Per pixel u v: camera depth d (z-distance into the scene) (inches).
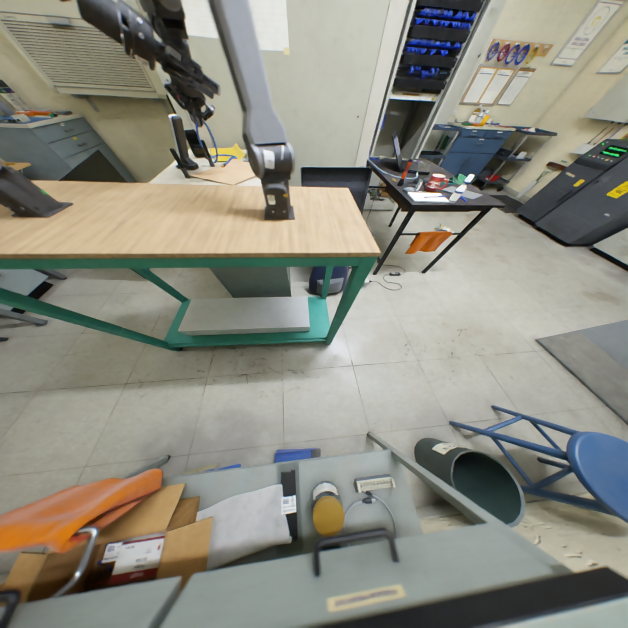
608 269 74.28
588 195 74.50
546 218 87.39
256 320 40.68
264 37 26.70
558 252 80.62
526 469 33.76
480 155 108.74
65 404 36.95
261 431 35.58
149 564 17.15
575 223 78.59
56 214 16.48
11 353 42.81
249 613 7.78
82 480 30.36
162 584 9.33
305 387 40.97
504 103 98.35
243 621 7.53
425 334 51.07
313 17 25.57
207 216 17.45
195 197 19.92
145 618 7.93
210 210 18.23
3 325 47.16
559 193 83.25
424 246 54.26
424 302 58.58
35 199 15.60
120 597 8.88
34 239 14.08
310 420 37.08
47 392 38.13
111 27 12.97
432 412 38.96
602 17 76.49
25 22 48.72
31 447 32.65
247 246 14.72
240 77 10.69
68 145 63.67
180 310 45.91
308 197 21.23
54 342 44.93
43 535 11.66
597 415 40.01
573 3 73.08
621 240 73.64
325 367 44.01
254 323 40.17
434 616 6.98
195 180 25.95
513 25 76.63
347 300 23.21
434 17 47.65
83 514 12.81
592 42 82.38
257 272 42.28
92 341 45.52
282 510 21.51
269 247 14.77
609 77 82.64
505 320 55.44
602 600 7.04
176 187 21.36
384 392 41.05
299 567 9.59
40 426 34.56
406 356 46.70
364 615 7.38
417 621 6.88
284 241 15.40
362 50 28.45
